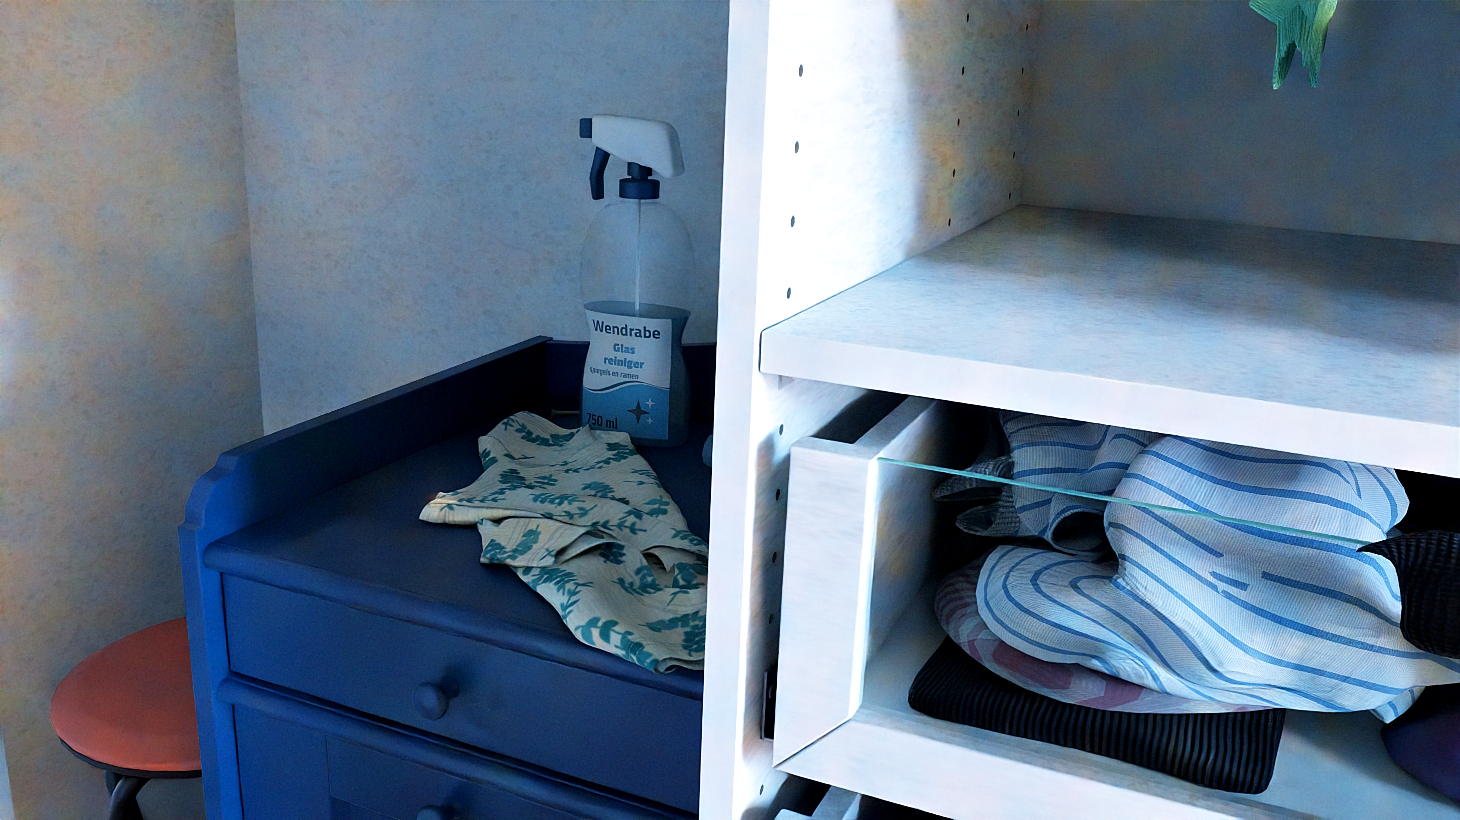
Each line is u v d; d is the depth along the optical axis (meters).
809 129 0.540
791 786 0.668
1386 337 0.562
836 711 0.551
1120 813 0.507
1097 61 0.962
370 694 0.810
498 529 0.835
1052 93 0.982
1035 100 0.988
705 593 0.745
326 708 0.828
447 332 1.326
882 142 0.641
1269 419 0.446
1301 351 0.526
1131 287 0.659
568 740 0.750
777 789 0.646
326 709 0.828
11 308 1.149
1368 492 0.565
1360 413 0.435
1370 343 0.548
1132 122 0.962
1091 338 0.534
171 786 1.425
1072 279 0.676
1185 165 0.954
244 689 0.850
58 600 1.246
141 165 1.258
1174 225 0.922
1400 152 0.892
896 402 0.747
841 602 0.537
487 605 0.756
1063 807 0.517
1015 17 0.890
